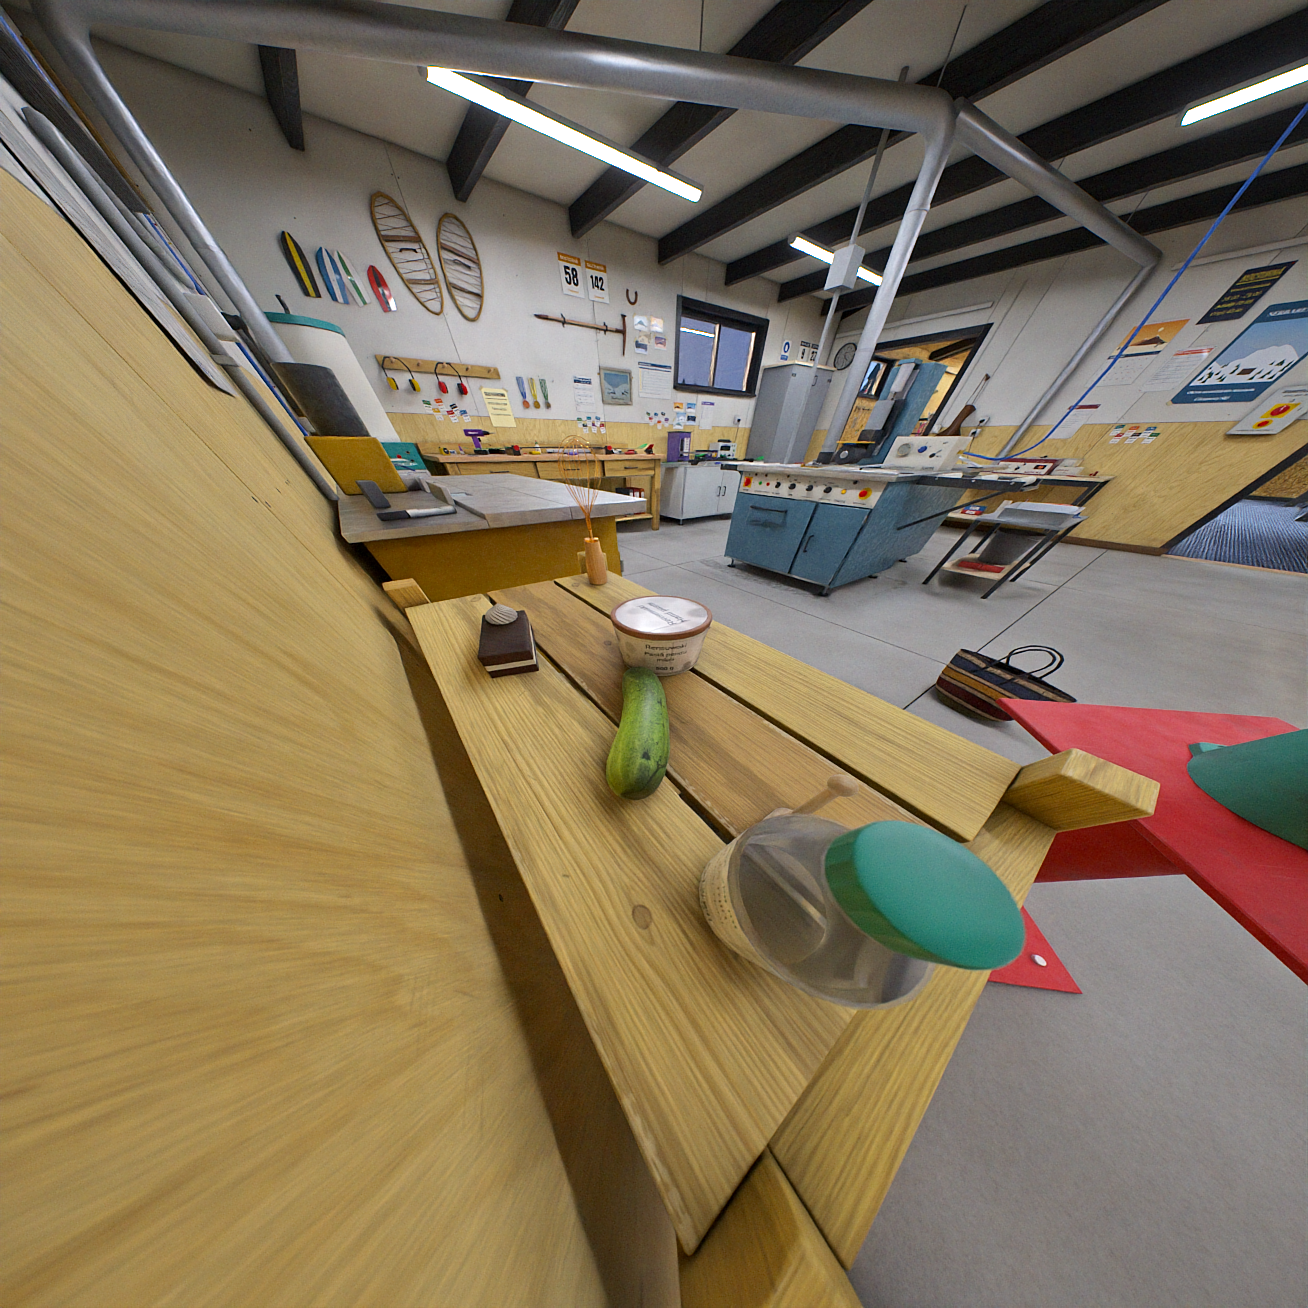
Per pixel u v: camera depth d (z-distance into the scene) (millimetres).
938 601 2115
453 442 2723
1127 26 1230
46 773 68
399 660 422
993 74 1294
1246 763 310
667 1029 140
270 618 192
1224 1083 519
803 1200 117
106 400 179
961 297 3118
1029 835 228
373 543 609
